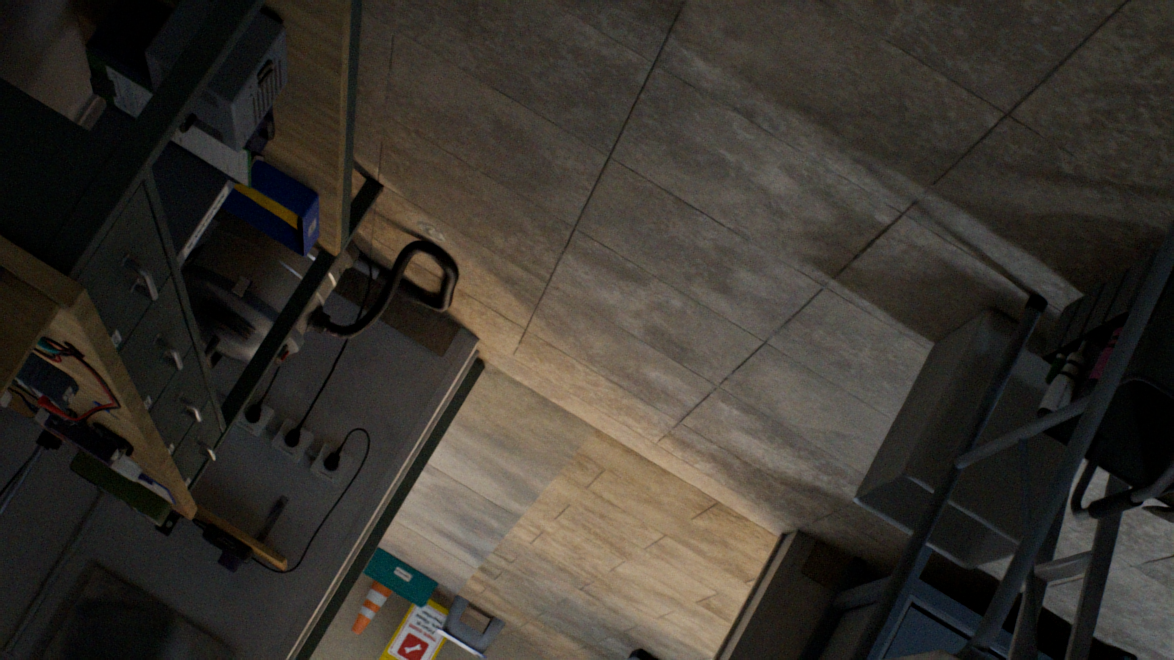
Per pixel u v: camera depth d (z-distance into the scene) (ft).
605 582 23.556
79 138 6.866
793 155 9.117
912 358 10.708
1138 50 6.645
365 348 15.618
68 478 15.014
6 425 15.043
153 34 10.059
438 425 16.234
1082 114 7.269
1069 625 13.911
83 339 7.206
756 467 14.695
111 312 7.728
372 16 10.473
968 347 9.363
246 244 13.784
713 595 20.457
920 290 9.756
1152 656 13.455
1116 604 12.796
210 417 11.804
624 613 25.011
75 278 6.837
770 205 9.835
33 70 11.575
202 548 15.035
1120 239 8.023
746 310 11.521
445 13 9.868
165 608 0.680
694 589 20.740
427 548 29.984
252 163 10.860
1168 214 7.591
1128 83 6.880
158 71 9.269
